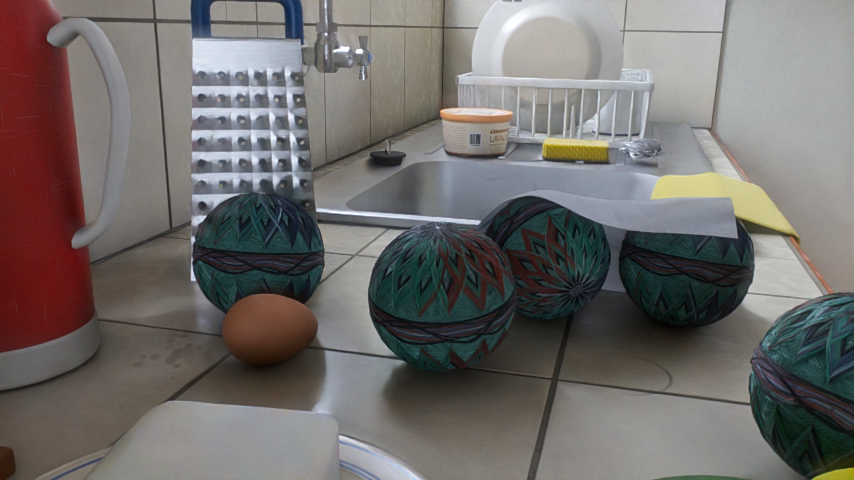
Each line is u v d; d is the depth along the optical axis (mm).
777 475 352
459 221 757
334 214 788
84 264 449
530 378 446
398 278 419
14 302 409
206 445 270
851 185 1592
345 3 1140
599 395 427
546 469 354
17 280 408
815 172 1604
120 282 599
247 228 482
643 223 492
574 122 1286
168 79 723
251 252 478
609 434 386
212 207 597
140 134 689
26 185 401
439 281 411
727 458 366
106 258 672
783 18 1546
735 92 1605
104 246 655
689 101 1625
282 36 948
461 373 451
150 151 706
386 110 1375
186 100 755
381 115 1350
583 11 1232
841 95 1554
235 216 486
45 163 409
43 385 427
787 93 1579
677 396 429
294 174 603
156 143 714
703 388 438
